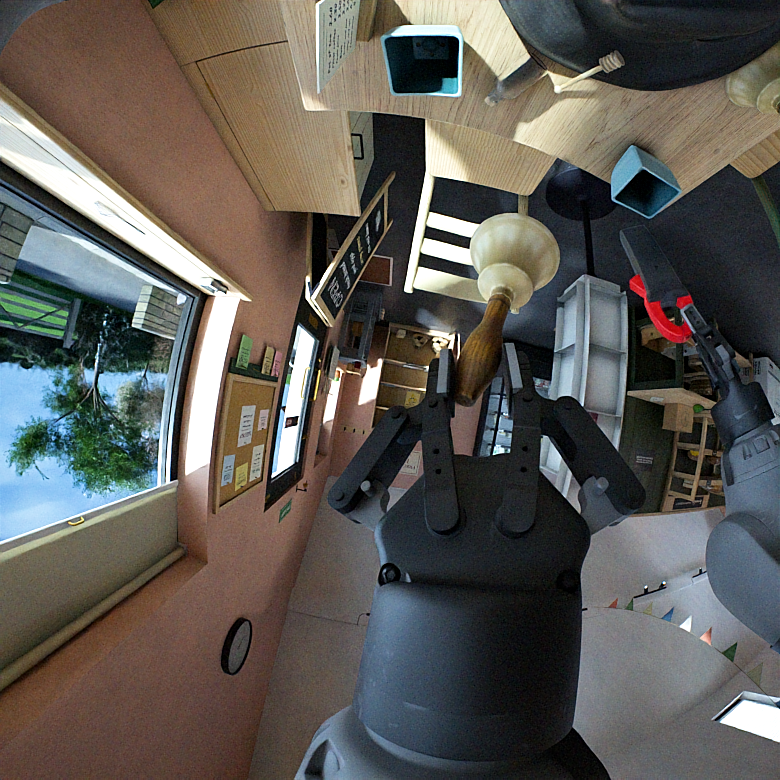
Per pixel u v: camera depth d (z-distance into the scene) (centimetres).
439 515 8.9
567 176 91.1
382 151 104.5
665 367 187.0
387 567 9.1
